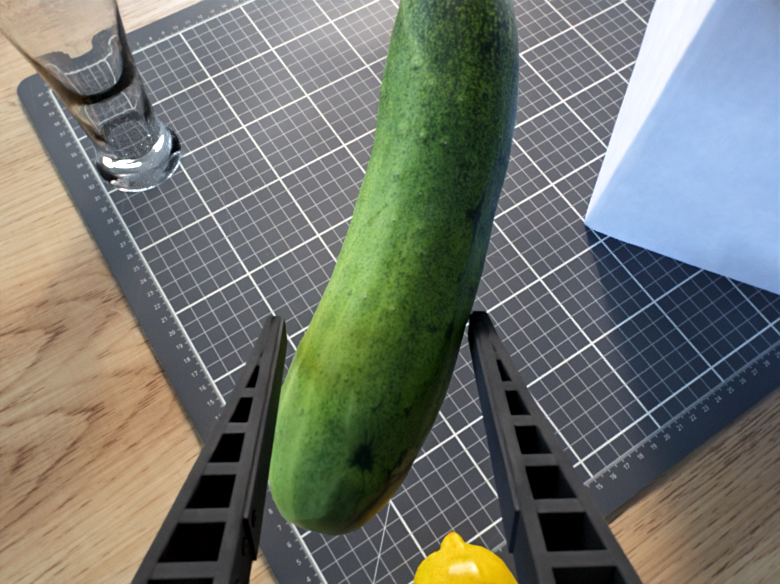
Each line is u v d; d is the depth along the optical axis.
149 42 0.475
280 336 0.181
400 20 0.184
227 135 0.444
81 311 0.395
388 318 0.172
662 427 0.370
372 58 0.473
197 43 0.476
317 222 0.418
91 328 0.391
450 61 0.173
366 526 0.346
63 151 0.437
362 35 0.481
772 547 0.348
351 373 0.172
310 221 0.419
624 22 0.490
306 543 0.342
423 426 0.182
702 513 0.355
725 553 0.347
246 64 0.468
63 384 0.377
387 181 0.180
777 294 0.404
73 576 0.337
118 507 0.351
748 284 0.406
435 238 0.174
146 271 0.403
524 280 0.405
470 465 0.360
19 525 0.347
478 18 0.174
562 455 0.142
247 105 0.454
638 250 0.414
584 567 0.119
